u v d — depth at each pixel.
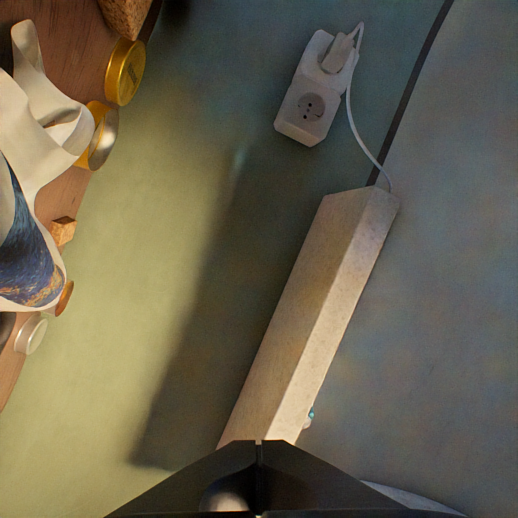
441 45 0.525
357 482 0.083
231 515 0.054
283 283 0.528
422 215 0.557
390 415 0.597
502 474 0.660
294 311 0.443
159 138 0.468
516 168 0.580
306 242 0.507
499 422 0.647
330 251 0.406
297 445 0.571
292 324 0.432
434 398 0.611
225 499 0.088
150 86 0.457
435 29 0.519
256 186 0.501
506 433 0.653
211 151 0.483
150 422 0.519
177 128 0.471
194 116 0.473
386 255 0.554
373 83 0.512
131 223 0.476
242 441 0.117
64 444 0.499
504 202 0.584
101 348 0.491
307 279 0.443
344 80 0.457
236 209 0.500
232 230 0.503
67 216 0.410
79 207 0.461
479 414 0.637
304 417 0.385
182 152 0.476
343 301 0.375
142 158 0.468
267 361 0.468
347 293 0.374
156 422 0.520
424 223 0.559
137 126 0.461
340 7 0.488
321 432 0.576
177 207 0.484
